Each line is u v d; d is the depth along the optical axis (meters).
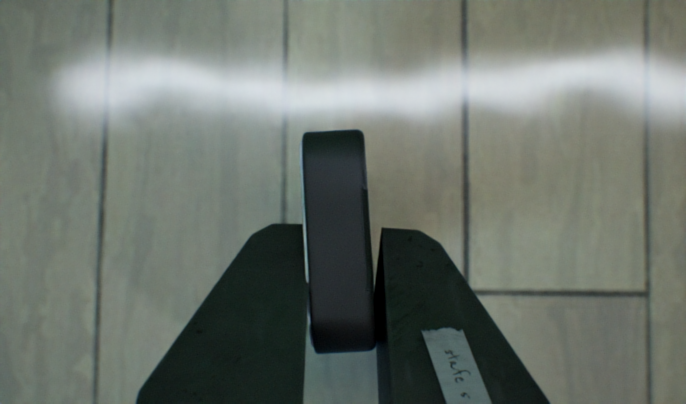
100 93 0.262
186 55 0.262
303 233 0.222
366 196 0.207
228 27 0.262
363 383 0.255
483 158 0.258
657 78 0.259
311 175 0.207
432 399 0.182
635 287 0.255
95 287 0.258
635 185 0.257
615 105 0.258
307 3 0.262
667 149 0.257
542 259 0.256
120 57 0.262
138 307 0.257
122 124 0.261
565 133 0.258
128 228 0.259
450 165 0.258
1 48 0.263
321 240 0.206
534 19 0.261
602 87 0.259
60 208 0.260
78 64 0.262
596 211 0.256
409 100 0.260
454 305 0.205
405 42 0.261
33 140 0.261
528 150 0.258
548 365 0.254
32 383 0.257
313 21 0.262
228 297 0.202
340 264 0.205
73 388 0.256
